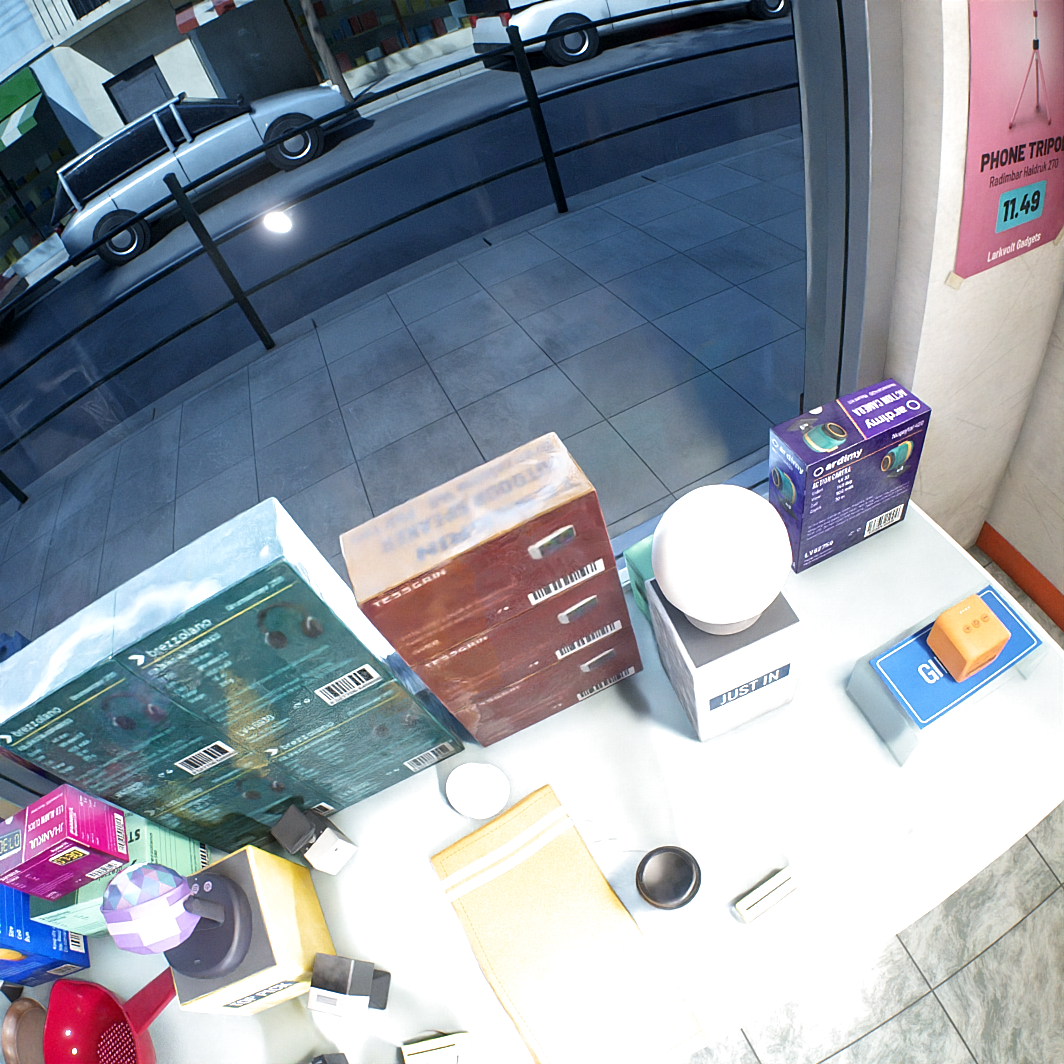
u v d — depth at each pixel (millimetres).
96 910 689
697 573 535
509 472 613
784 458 748
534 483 594
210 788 671
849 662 767
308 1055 618
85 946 752
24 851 603
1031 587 1247
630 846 704
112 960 737
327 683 630
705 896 646
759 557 524
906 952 931
